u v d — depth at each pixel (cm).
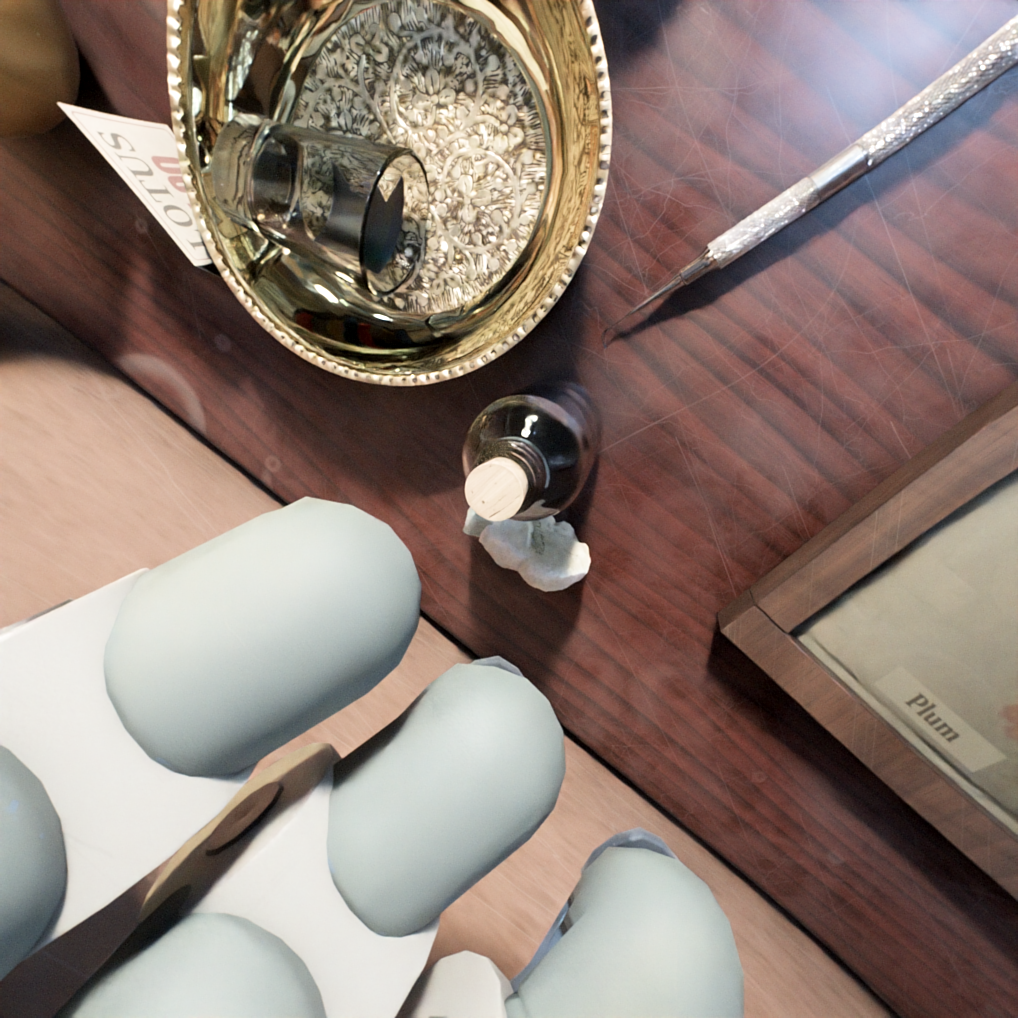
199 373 28.0
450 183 23.2
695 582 25.7
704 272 21.6
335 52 22.8
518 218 23.0
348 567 6.4
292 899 7.0
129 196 26.3
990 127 19.7
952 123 19.8
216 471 28.7
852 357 22.0
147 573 6.5
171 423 29.3
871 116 20.1
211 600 6.1
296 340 23.4
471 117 22.4
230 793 6.4
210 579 6.2
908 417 22.2
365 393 26.5
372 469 27.5
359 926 7.3
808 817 27.6
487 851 7.6
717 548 25.1
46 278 28.3
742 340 22.6
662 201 21.9
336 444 27.5
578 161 21.2
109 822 5.7
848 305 21.6
